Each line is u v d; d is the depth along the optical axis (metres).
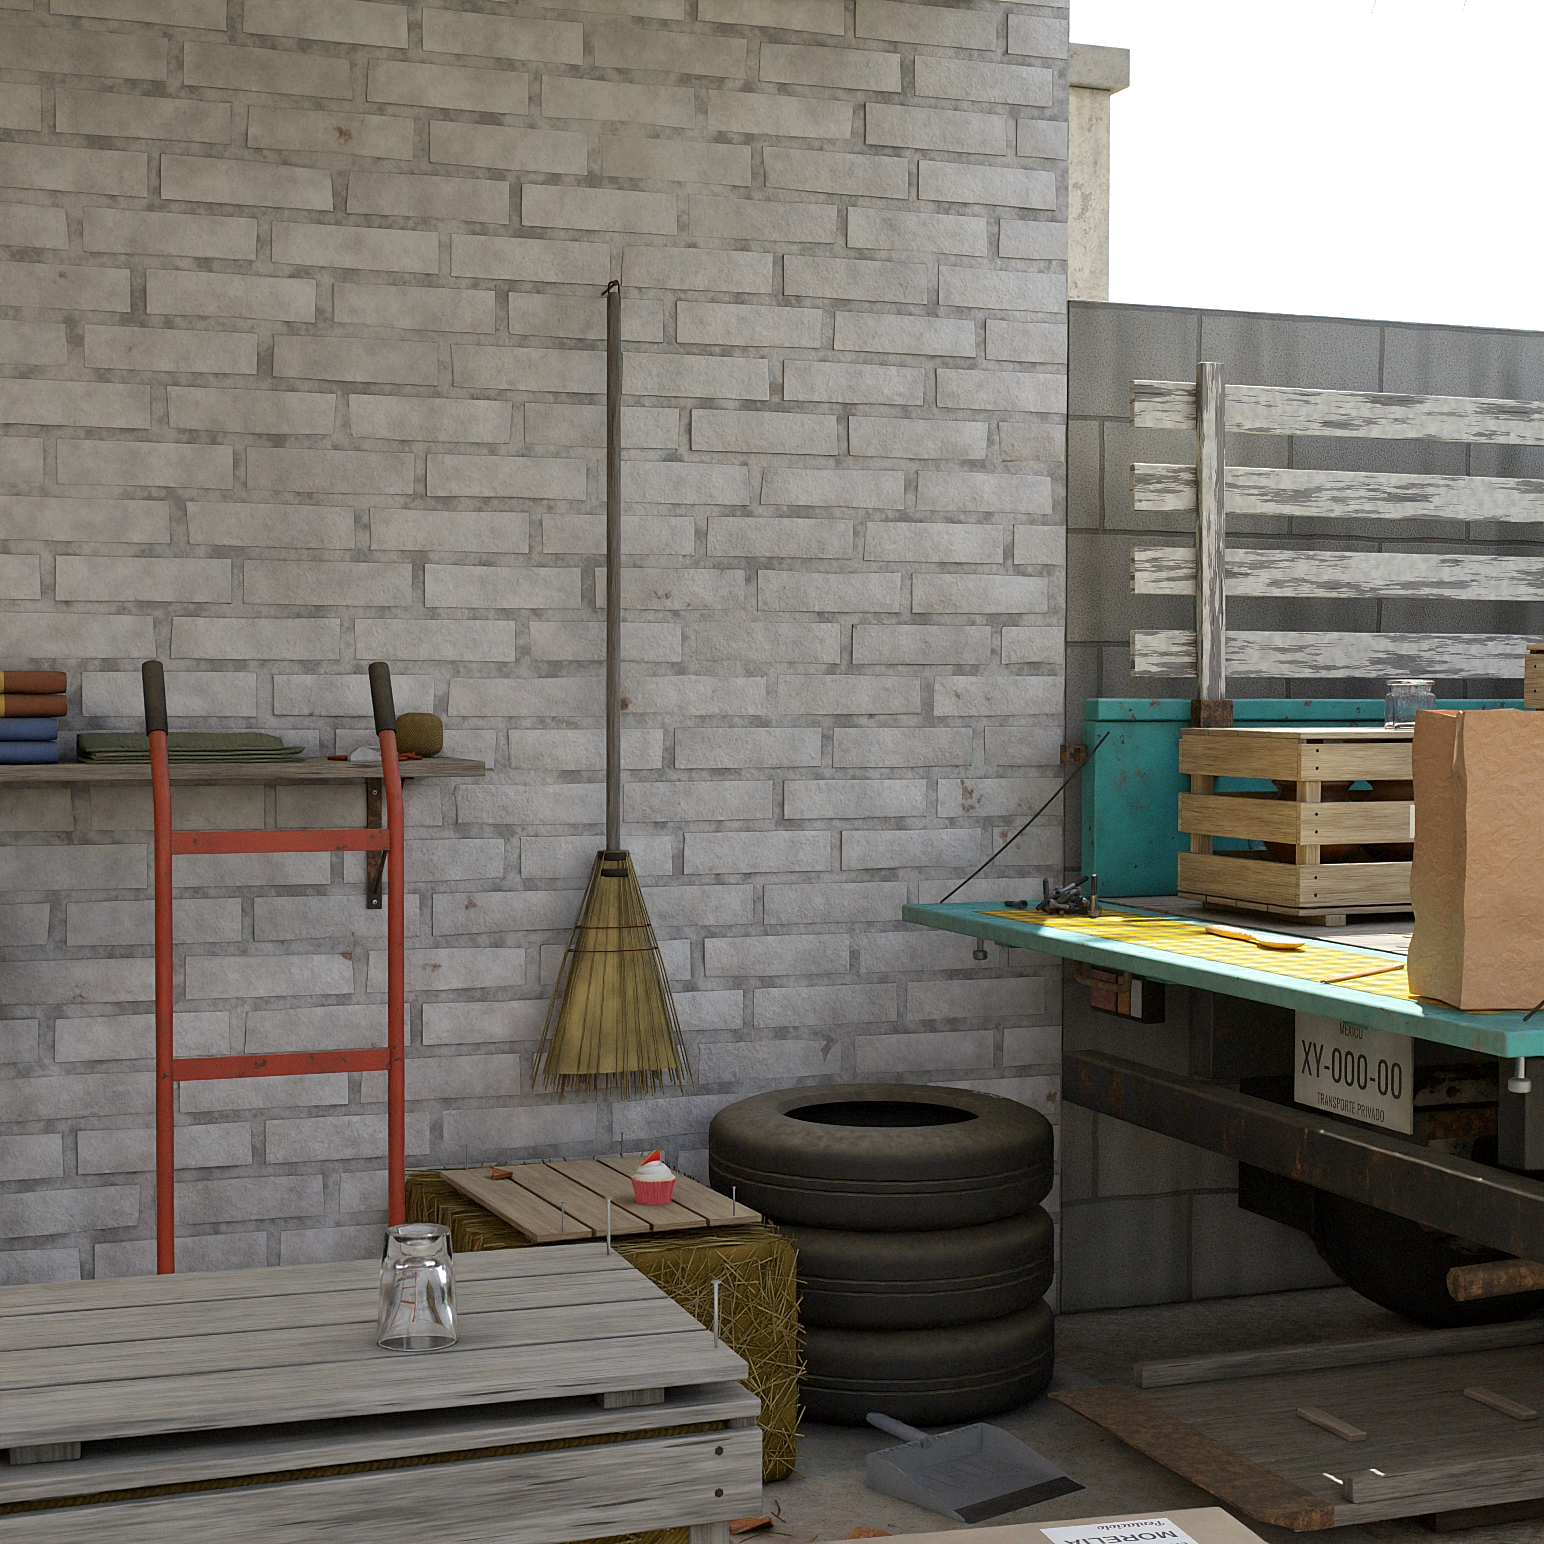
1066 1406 3.720
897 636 4.431
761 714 4.345
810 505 4.365
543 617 4.198
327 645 4.065
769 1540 3.379
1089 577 4.564
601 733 4.239
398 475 4.097
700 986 4.324
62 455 3.904
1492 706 4.680
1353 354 4.752
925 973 4.478
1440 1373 3.899
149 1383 1.500
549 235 4.180
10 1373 1.521
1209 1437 3.558
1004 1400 3.914
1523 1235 3.169
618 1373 1.526
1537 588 4.713
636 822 4.271
